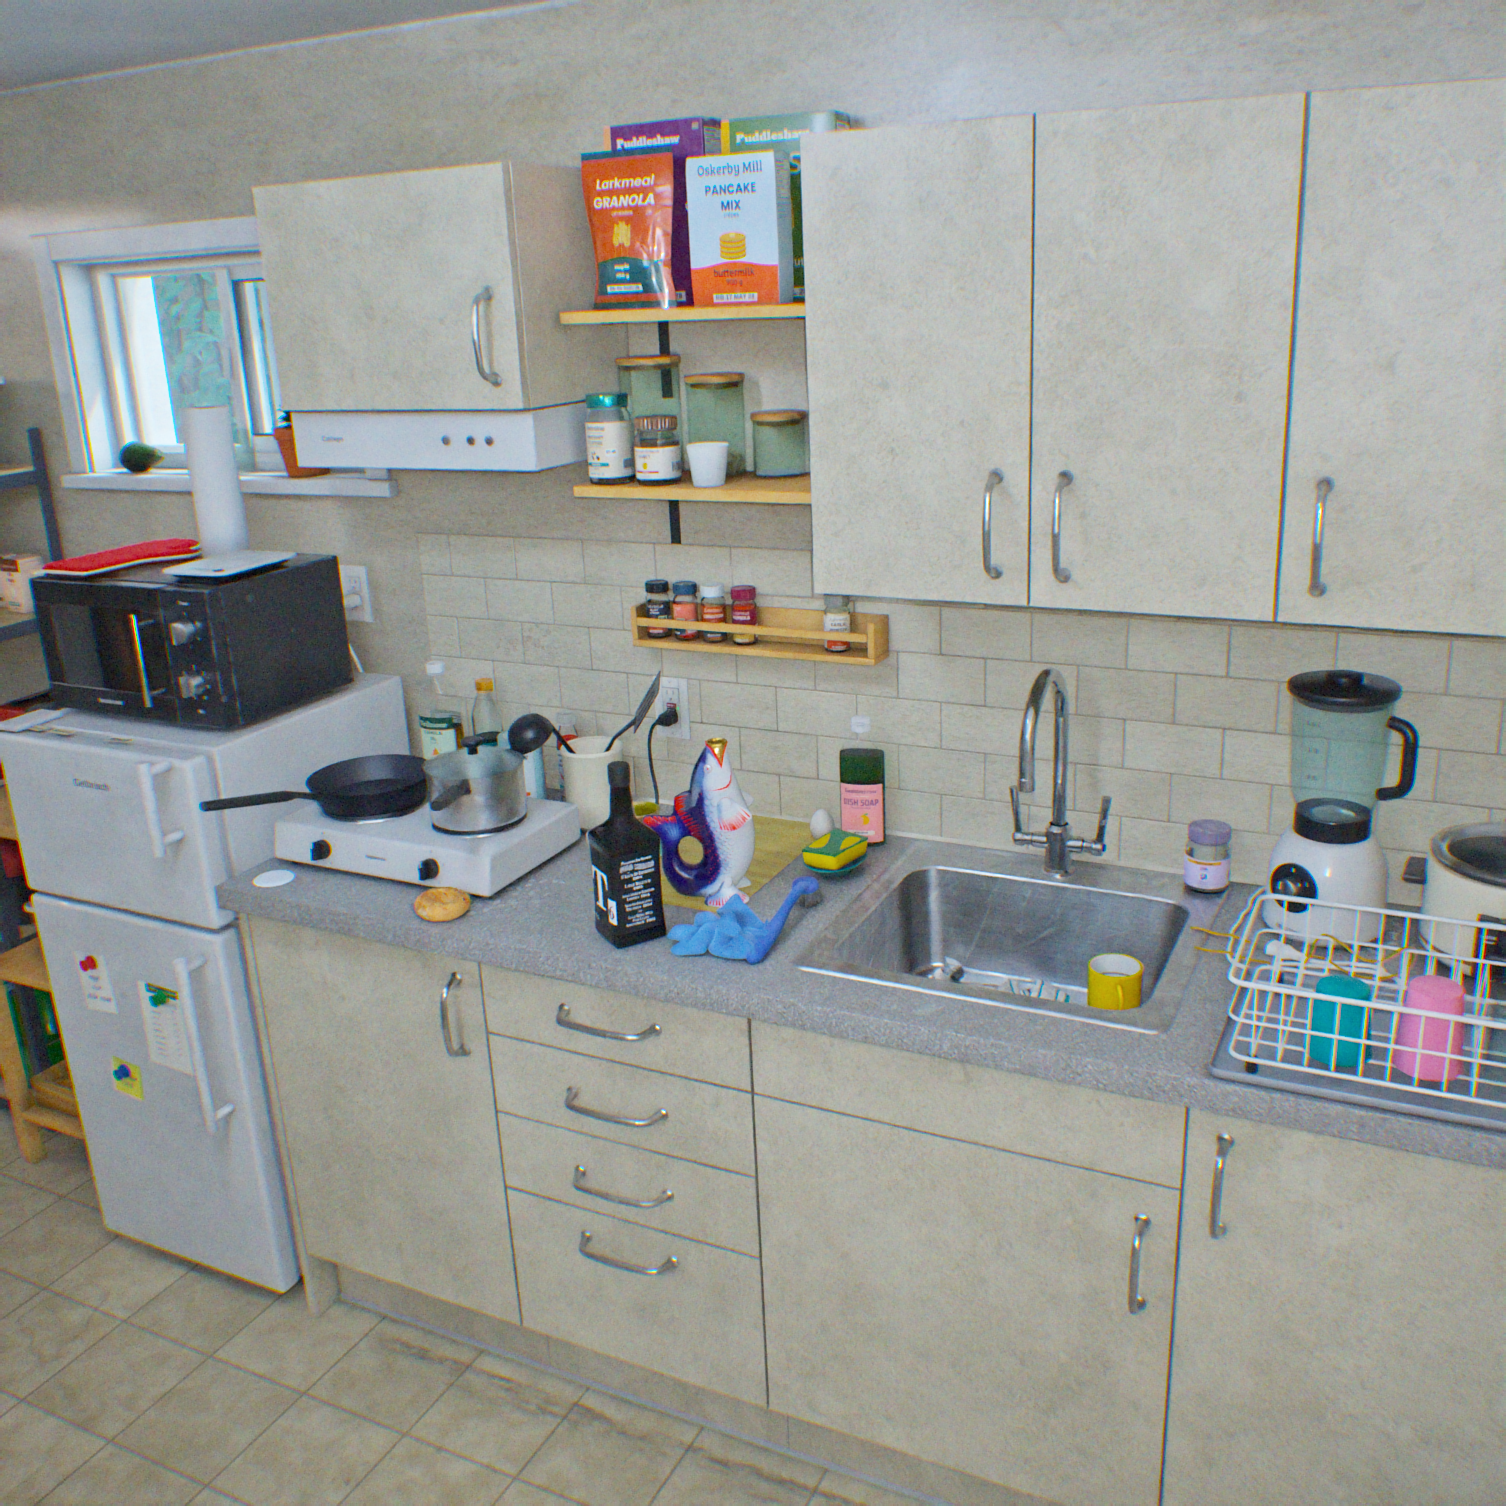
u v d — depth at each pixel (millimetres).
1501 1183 1606
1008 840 2389
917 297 1865
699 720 2591
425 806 2492
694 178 2117
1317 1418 1801
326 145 2586
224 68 2635
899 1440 2126
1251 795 2185
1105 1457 1967
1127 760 2256
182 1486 2308
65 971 2691
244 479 2879
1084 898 2233
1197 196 1680
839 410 1960
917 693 2383
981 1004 1891
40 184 2928
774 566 2430
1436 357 1619
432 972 2267
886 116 2129
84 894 2592
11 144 2931
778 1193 2085
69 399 3057
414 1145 2411
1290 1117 1654
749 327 2328
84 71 2735
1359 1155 1672
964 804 2406
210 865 2428
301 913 2303
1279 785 2163
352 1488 2295
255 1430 2422
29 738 2537
